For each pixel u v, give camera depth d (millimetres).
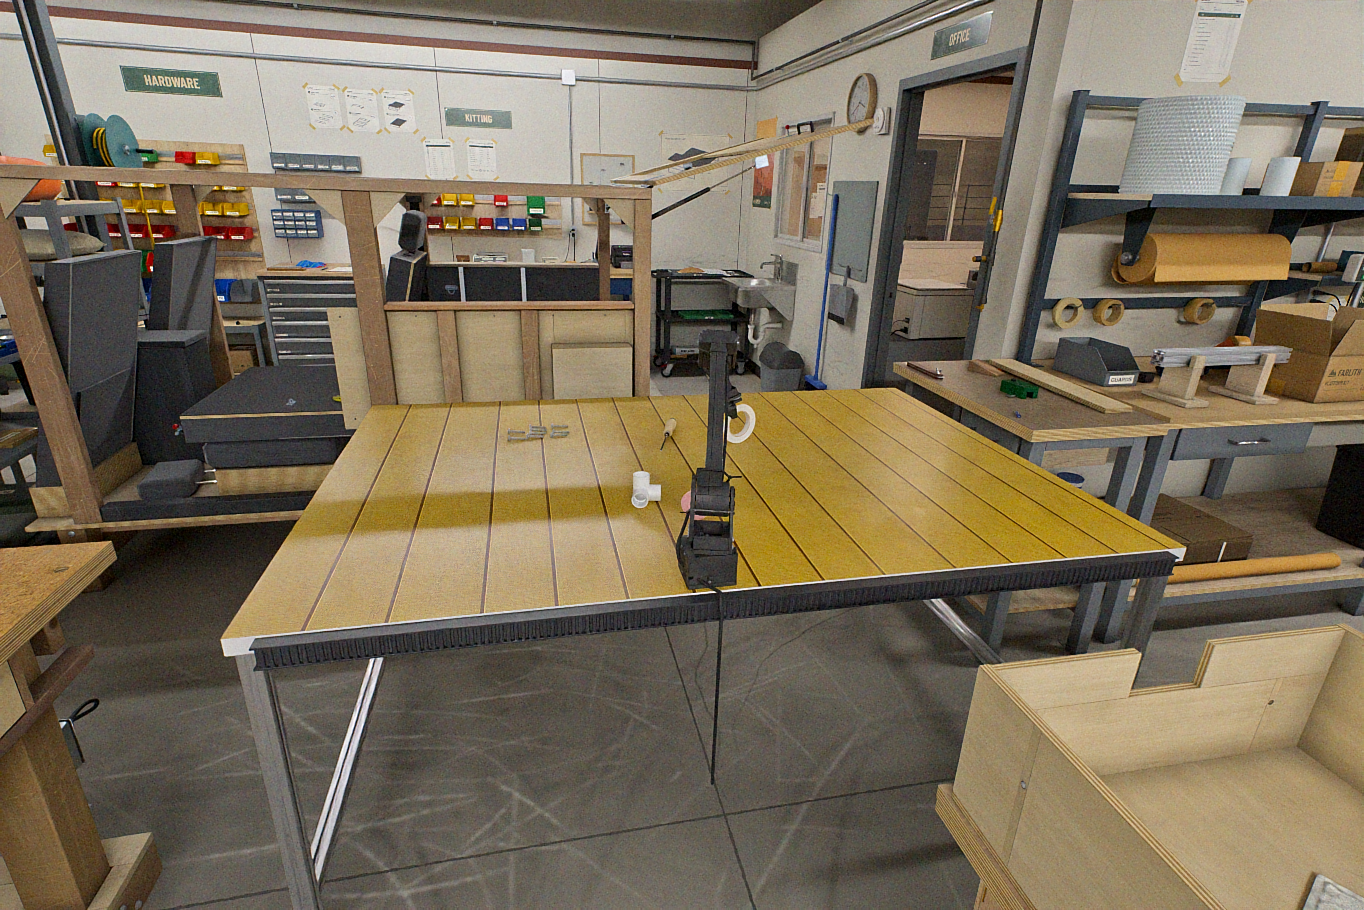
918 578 1395
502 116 5519
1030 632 2678
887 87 3774
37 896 1318
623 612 1262
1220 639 811
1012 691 714
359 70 5225
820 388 4693
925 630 2669
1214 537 2782
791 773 2001
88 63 4900
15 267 2290
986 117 6328
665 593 1312
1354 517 2979
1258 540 3018
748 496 1733
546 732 2121
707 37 5631
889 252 3900
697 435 2145
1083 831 618
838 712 2238
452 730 2120
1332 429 3514
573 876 1690
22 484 3156
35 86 4888
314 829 1794
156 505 2643
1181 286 3034
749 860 1742
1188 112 2334
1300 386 2484
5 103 4889
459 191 2452
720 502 1321
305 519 1554
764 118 5673
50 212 3016
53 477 2608
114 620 2597
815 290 4836
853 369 4325
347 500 1649
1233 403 2426
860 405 2492
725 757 2049
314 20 5071
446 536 1497
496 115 5508
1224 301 3029
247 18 4991
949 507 1707
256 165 5303
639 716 2195
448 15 5223
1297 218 2741
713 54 5684
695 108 5793
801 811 1881
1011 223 2868
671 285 6271
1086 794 612
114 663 2374
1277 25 2705
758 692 2314
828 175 4530
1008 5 2834
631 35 5515
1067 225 2699
